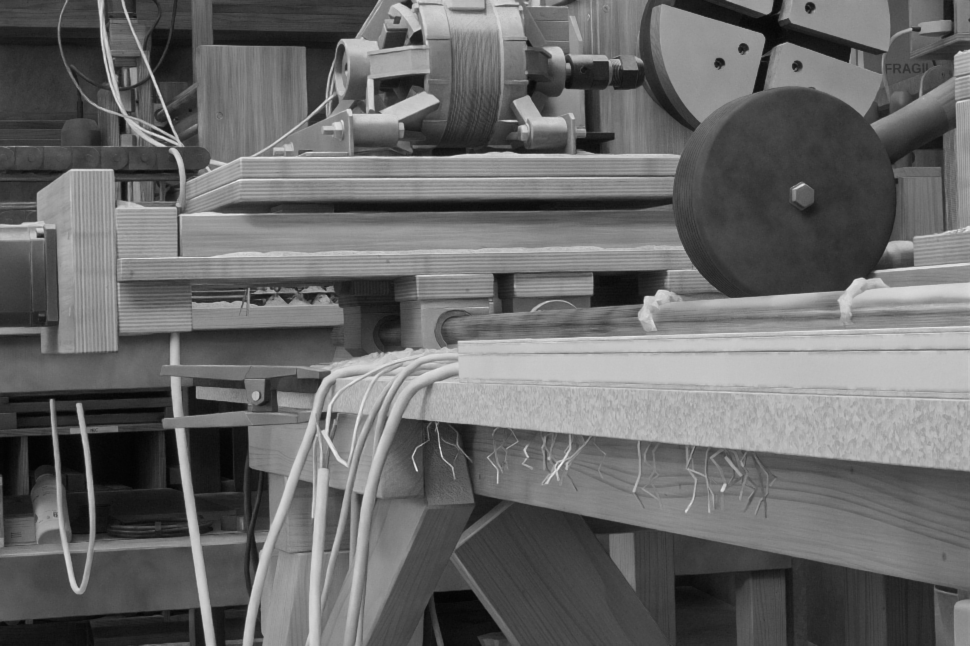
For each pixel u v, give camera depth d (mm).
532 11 2028
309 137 1898
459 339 1743
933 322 1016
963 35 3003
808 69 2120
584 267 1820
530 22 1927
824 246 1624
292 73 3662
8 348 3317
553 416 1127
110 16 4201
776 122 1614
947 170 3266
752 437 893
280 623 1861
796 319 1152
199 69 3619
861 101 2138
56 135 6011
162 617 5887
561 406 1115
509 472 1445
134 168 1992
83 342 1708
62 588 3461
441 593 4828
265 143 3645
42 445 6295
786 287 1614
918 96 3440
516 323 1600
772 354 873
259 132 3642
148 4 6068
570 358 1100
